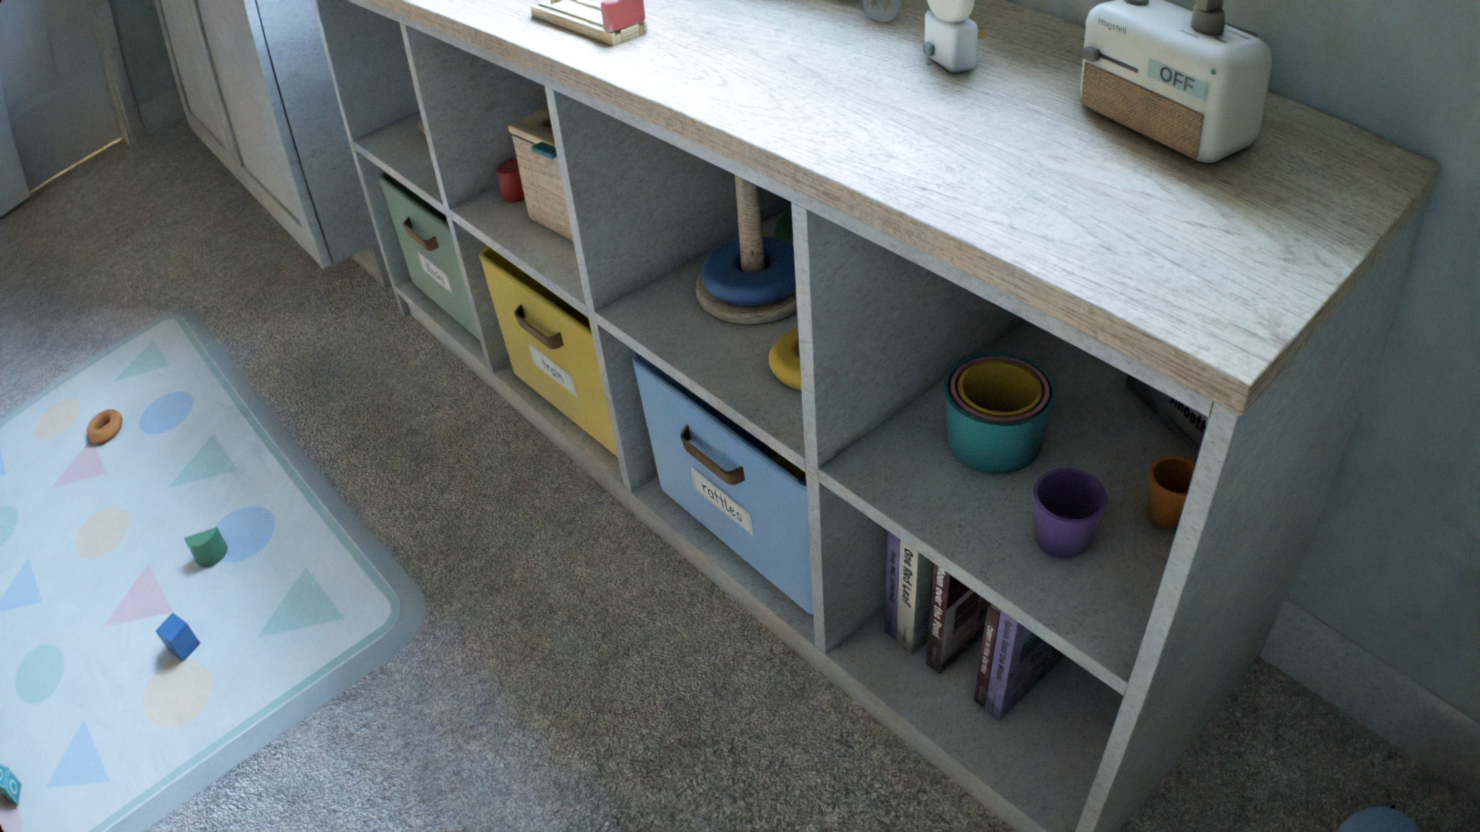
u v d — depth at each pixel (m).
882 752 1.046
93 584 1.242
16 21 1.992
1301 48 0.751
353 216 1.646
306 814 1.000
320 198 1.586
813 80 0.805
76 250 2.009
